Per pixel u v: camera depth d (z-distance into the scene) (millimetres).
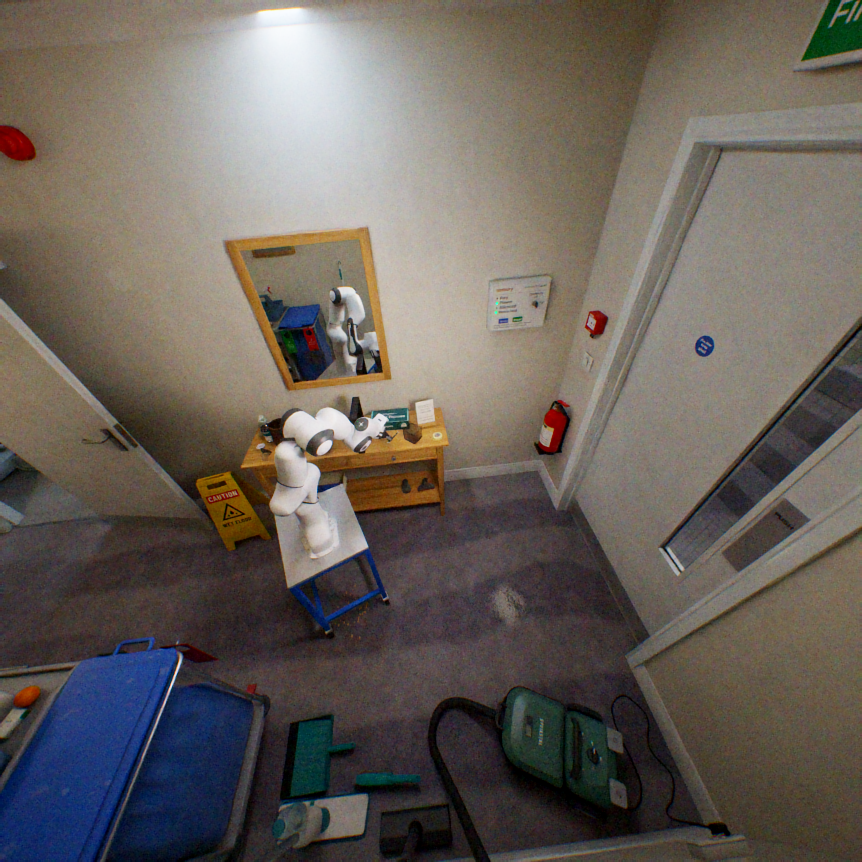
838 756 802
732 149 957
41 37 977
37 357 1425
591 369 1702
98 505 2309
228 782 1213
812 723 851
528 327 1705
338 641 1807
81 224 1296
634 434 1531
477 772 1396
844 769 793
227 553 2261
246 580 2107
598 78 1151
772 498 952
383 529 2315
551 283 1625
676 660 1321
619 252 1387
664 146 1104
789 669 893
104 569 2238
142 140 1152
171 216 1305
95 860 733
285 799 1377
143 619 1970
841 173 733
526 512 2335
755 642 981
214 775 1142
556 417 1948
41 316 1513
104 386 1784
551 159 1292
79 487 2160
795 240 831
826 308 785
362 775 1374
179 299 1518
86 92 1065
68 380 1514
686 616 1224
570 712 1385
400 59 1078
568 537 2169
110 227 1311
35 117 1092
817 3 688
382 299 1603
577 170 1324
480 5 1015
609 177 1350
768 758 981
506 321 1665
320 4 979
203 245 1382
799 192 812
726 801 1153
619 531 1739
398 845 1243
